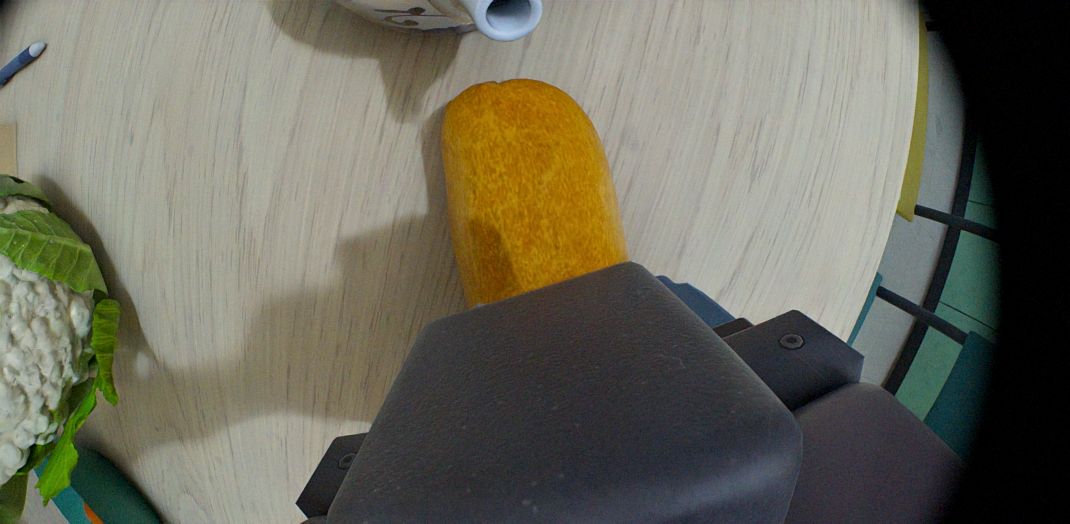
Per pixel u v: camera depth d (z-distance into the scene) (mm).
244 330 155
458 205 96
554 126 83
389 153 124
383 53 113
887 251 707
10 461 73
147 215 144
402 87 117
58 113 132
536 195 85
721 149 109
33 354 91
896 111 84
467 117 87
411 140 122
